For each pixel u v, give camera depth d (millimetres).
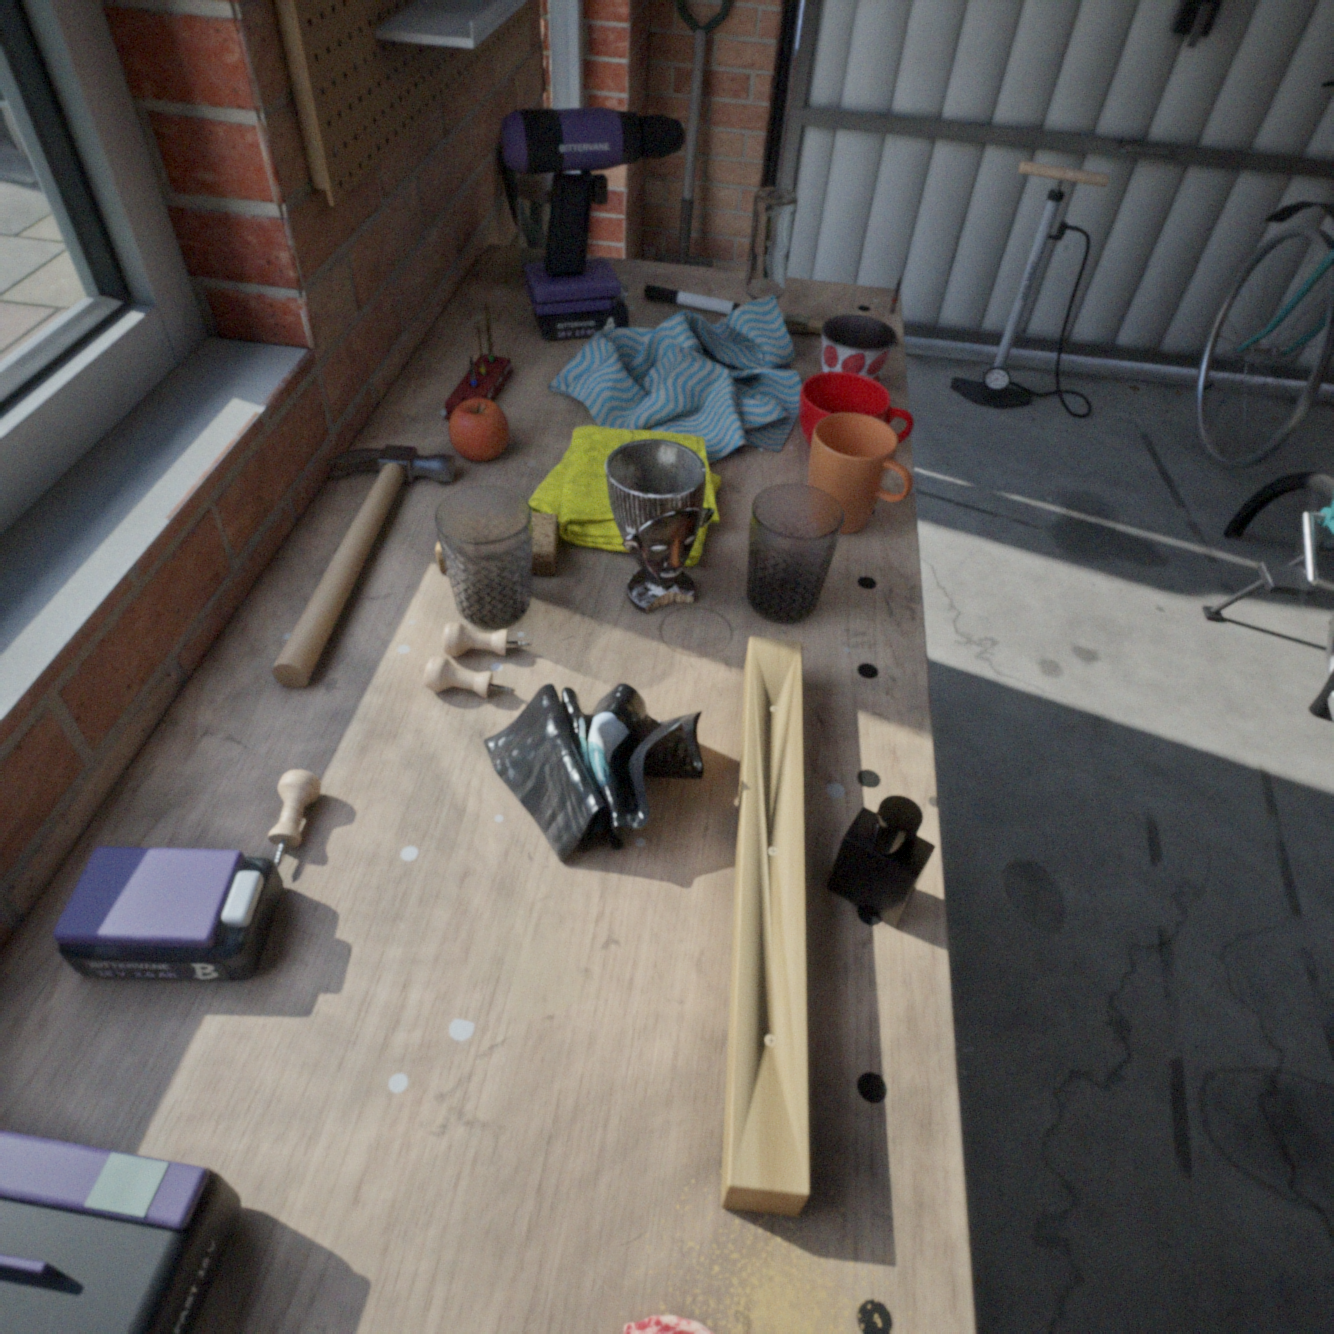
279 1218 509
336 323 960
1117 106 2594
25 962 601
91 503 738
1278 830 1815
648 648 828
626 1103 560
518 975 612
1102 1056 1489
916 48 2565
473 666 802
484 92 1306
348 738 741
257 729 743
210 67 753
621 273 1358
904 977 625
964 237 2895
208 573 790
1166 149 2630
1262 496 2324
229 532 816
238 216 839
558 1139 544
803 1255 510
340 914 636
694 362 1071
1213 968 1605
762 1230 517
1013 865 1729
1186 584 2325
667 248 2963
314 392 933
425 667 798
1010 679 2063
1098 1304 1255
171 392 856
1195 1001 1562
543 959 621
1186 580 2336
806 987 571
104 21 735
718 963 625
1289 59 2470
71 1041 569
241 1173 524
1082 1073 1469
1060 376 3032
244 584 850
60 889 638
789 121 2714
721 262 2973
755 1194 497
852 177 2818
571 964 619
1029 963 1594
